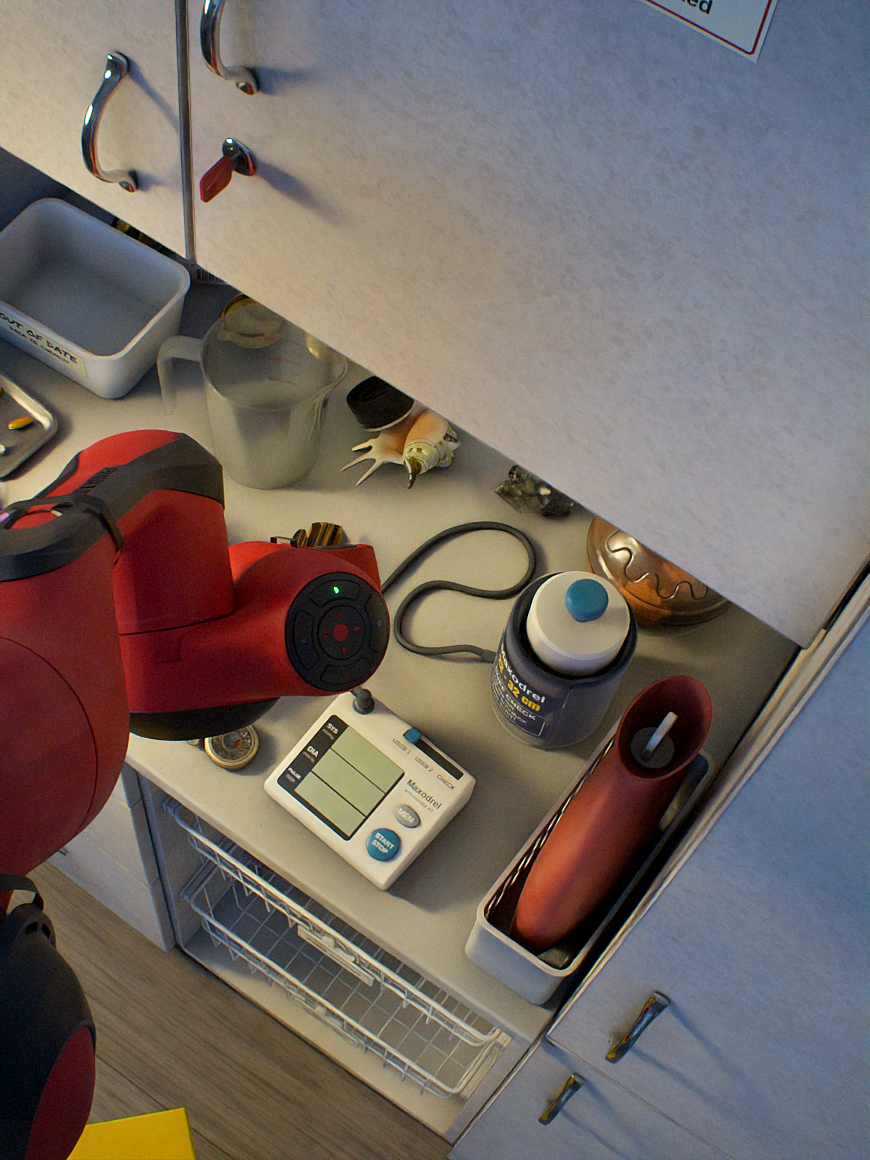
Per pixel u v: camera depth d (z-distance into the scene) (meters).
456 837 1.319
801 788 0.700
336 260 0.872
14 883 0.569
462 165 0.747
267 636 0.875
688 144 0.648
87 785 0.654
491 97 0.698
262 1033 2.090
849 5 0.543
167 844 1.676
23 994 0.537
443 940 1.274
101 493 0.789
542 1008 1.254
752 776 0.719
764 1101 1.053
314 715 1.360
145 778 1.482
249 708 0.914
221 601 0.901
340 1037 2.002
